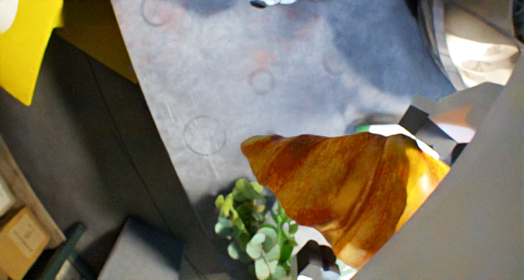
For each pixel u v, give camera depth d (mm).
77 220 1332
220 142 444
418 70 396
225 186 484
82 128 1078
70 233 1245
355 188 89
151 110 412
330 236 105
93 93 1009
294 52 381
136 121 1080
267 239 388
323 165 97
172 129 429
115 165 1173
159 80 390
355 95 415
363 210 87
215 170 468
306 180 101
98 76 978
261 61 386
